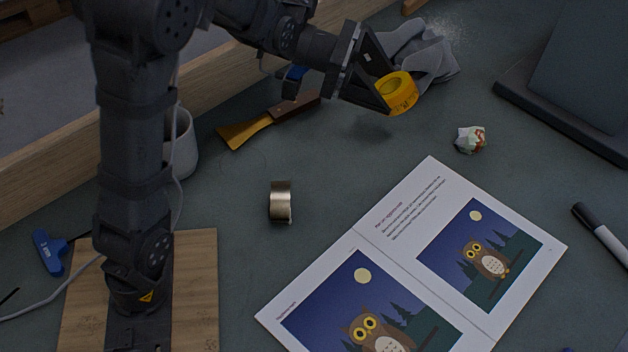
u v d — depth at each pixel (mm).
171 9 430
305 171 827
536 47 1008
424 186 805
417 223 764
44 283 689
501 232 758
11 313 661
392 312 679
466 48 1044
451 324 672
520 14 1127
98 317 652
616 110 832
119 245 564
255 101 922
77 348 627
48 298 651
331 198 796
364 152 858
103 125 499
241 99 924
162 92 491
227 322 666
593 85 838
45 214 756
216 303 671
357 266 719
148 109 479
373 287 700
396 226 760
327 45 735
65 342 631
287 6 703
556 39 842
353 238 747
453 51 1036
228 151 846
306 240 748
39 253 716
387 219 767
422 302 690
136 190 521
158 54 462
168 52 449
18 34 2415
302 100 903
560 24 824
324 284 700
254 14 595
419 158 855
